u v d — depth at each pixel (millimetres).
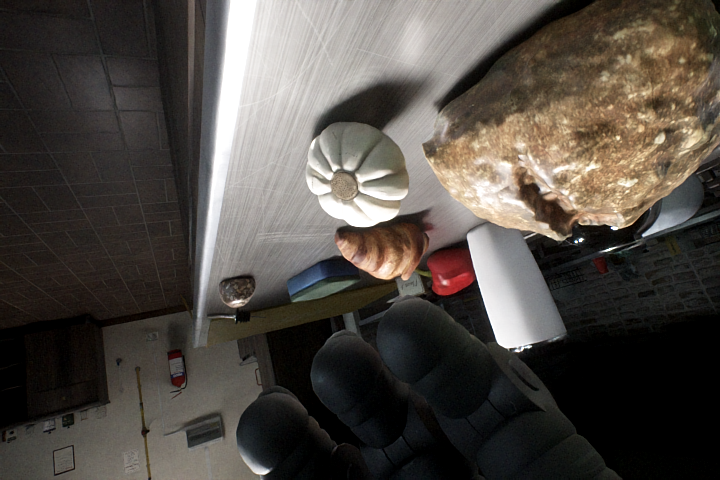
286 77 168
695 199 428
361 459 78
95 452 3925
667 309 2692
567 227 241
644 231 344
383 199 204
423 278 800
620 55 153
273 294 638
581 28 164
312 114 199
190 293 4258
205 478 4190
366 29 155
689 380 2336
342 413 71
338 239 390
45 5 1000
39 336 3677
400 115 222
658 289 2724
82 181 1766
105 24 1091
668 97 156
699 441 2331
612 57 155
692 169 192
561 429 55
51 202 1860
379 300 1200
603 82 158
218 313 649
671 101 157
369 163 193
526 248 532
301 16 141
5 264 2361
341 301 925
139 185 1925
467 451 60
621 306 2967
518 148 183
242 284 468
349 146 194
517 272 512
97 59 1190
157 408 4248
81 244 2379
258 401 73
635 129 163
